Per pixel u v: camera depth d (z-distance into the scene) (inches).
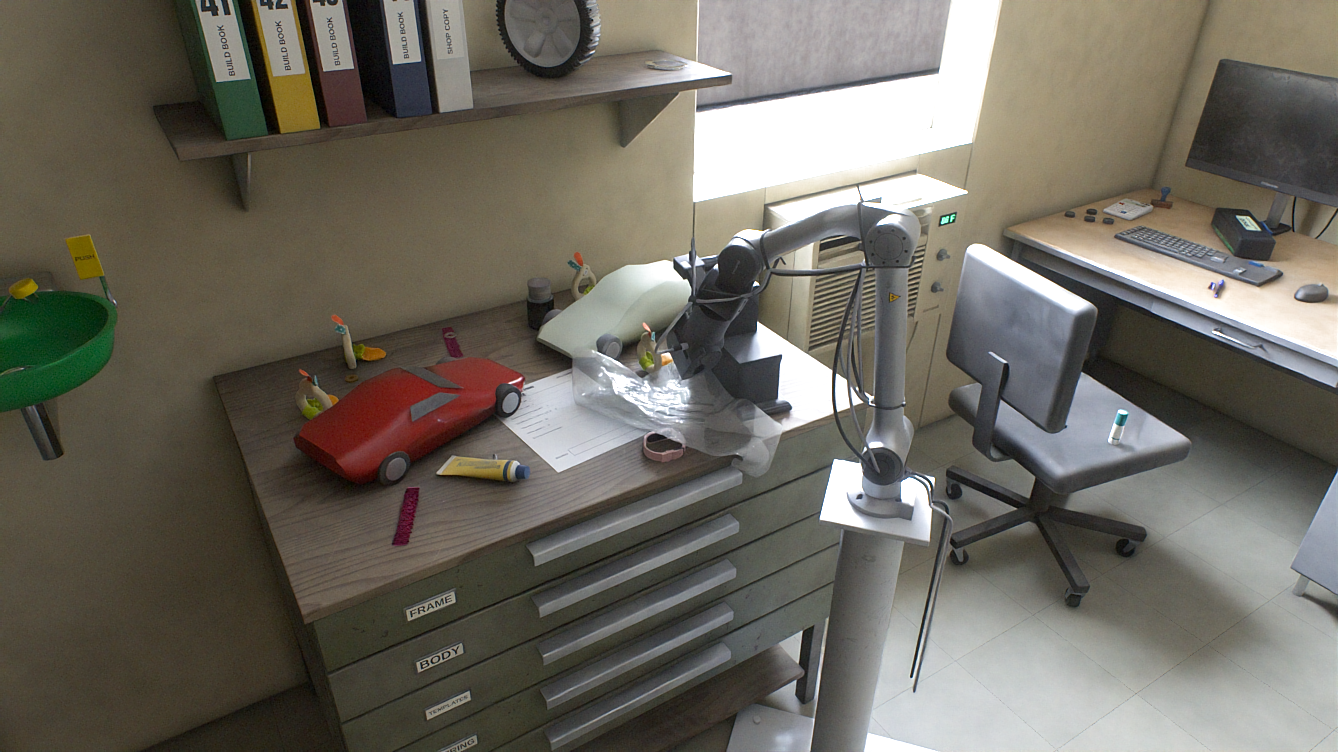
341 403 58.87
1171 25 115.41
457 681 56.91
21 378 49.01
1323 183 103.93
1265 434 126.03
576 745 66.82
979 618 95.55
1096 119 115.88
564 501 56.34
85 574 70.88
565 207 79.24
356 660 52.01
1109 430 93.98
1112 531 102.30
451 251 75.22
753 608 71.43
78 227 59.99
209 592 77.43
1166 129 125.73
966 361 93.33
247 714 84.40
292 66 52.55
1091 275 108.64
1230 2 115.51
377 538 53.23
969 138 105.11
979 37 100.29
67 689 74.47
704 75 68.66
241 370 69.85
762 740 81.75
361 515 55.02
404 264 73.48
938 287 99.61
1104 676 89.15
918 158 101.10
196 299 66.01
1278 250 108.48
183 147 51.34
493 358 71.83
